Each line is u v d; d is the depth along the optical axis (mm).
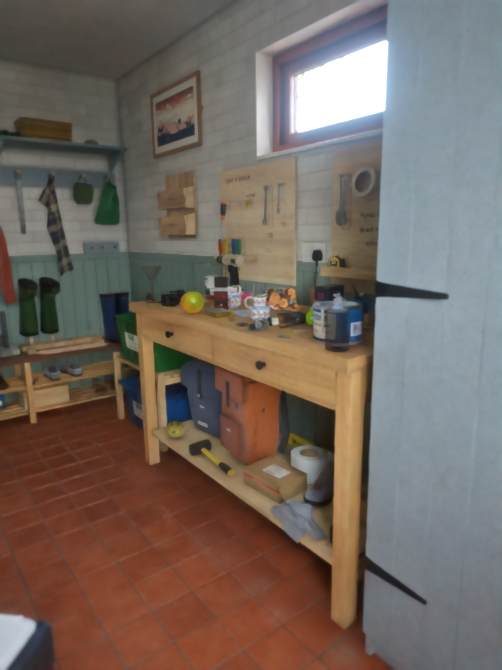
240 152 2532
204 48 2661
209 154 2764
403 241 1123
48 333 3432
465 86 960
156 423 2617
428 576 1197
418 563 1217
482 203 964
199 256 3002
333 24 2027
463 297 1024
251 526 2076
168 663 1419
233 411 2189
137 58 3192
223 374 2157
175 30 2762
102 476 2525
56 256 3544
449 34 971
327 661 1418
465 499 1086
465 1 939
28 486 2435
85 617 1594
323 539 1662
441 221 1040
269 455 2166
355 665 1404
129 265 3890
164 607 1632
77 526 2094
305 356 1449
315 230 2172
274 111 2426
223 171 2654
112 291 3843
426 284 1090
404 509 1229
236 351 1801
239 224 2603
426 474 1161
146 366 2526
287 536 2005
